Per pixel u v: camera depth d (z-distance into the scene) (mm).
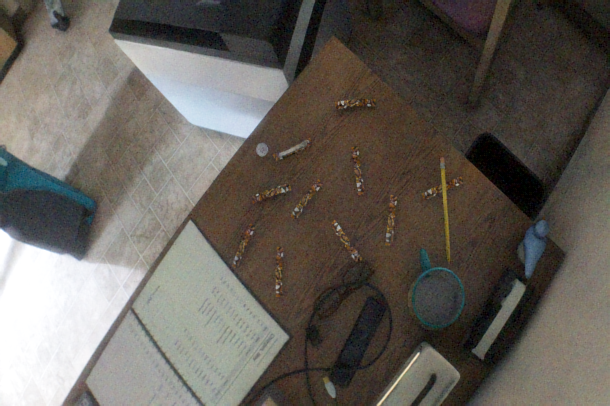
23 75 1775
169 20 994
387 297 762
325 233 797
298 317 752
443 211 807
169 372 702
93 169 1615
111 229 1538
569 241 825
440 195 815
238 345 724
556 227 1032
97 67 1765
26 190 1121
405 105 869
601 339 411
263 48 953
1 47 1619
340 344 737
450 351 731
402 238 793
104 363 698
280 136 853
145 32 1031
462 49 1746
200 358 714
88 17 1857
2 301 1408
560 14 1795
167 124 1671
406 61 1733
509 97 1683
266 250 788
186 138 1652
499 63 1726
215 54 1032
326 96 877
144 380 694
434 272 708
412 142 846
